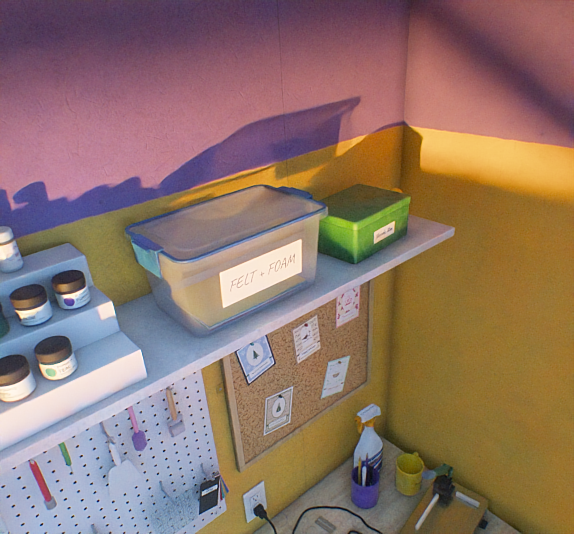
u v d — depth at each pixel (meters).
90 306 0.699
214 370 1.111
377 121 1.172
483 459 1.450
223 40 0.852
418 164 1.246
